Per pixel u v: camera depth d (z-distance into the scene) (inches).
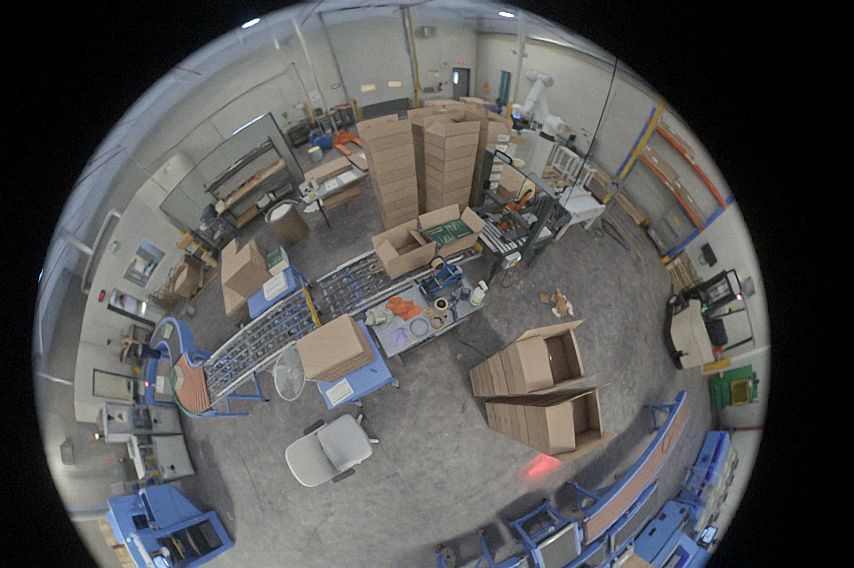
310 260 116.96
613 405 79.30
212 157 66.37
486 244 78.23
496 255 76.55
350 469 65.77
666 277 84.14
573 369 43.23
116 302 121.48
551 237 73.69
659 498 50.83
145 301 108.91
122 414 50.35
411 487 86.28
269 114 62.87
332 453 76.07
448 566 73.74
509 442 85.26
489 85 116.64
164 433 84.80
